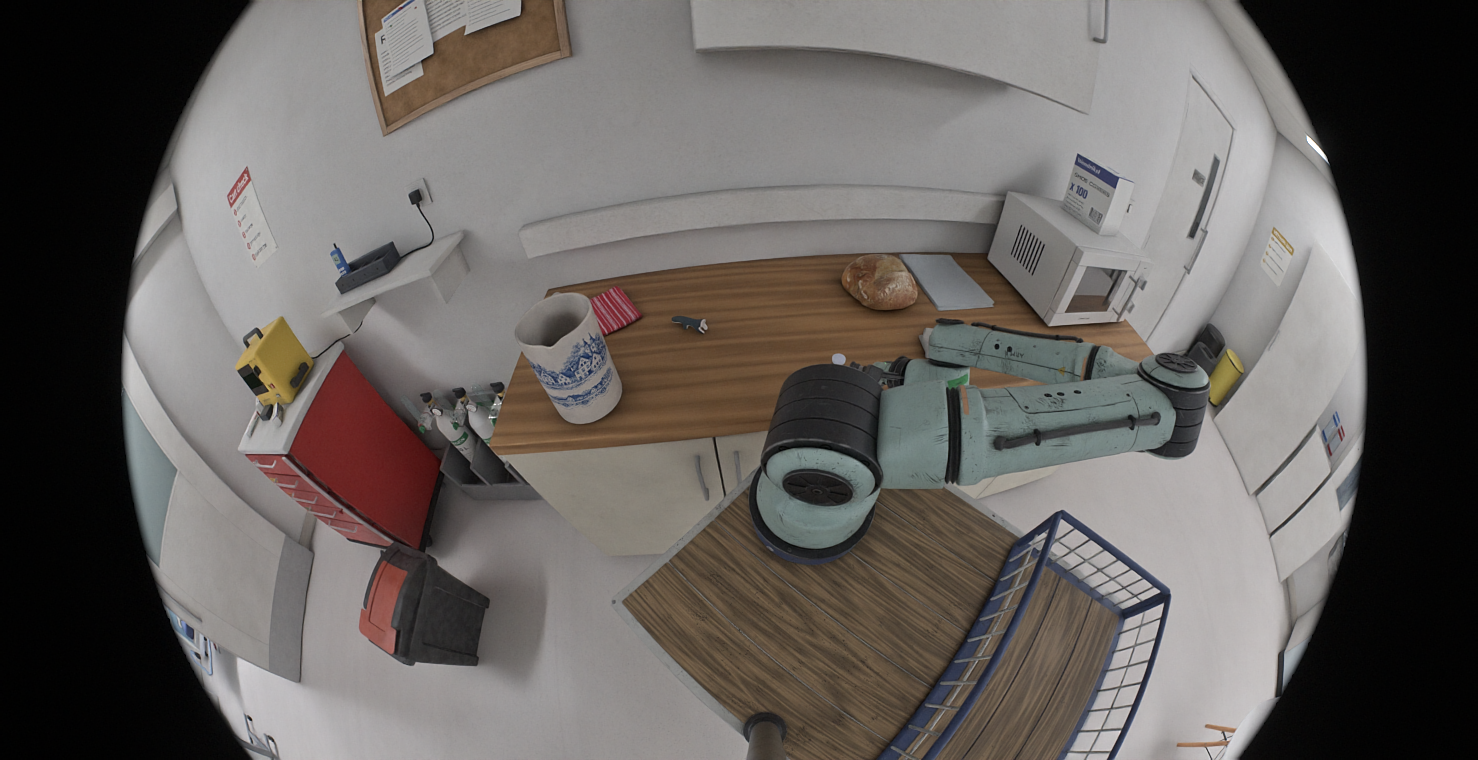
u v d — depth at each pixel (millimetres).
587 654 1122
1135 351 807
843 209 967
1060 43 383
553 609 1234
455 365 1252
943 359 554
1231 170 609
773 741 226
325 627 887
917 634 393
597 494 911
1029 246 881
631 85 704
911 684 349
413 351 1160
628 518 1037
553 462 785
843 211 972
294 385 703
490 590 1258
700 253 1083
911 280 906
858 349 844
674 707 1002
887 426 336
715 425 726
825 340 868
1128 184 634
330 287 848
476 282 1019
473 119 662
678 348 871
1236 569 692
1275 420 724
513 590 1271
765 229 1047
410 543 1161
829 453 318
